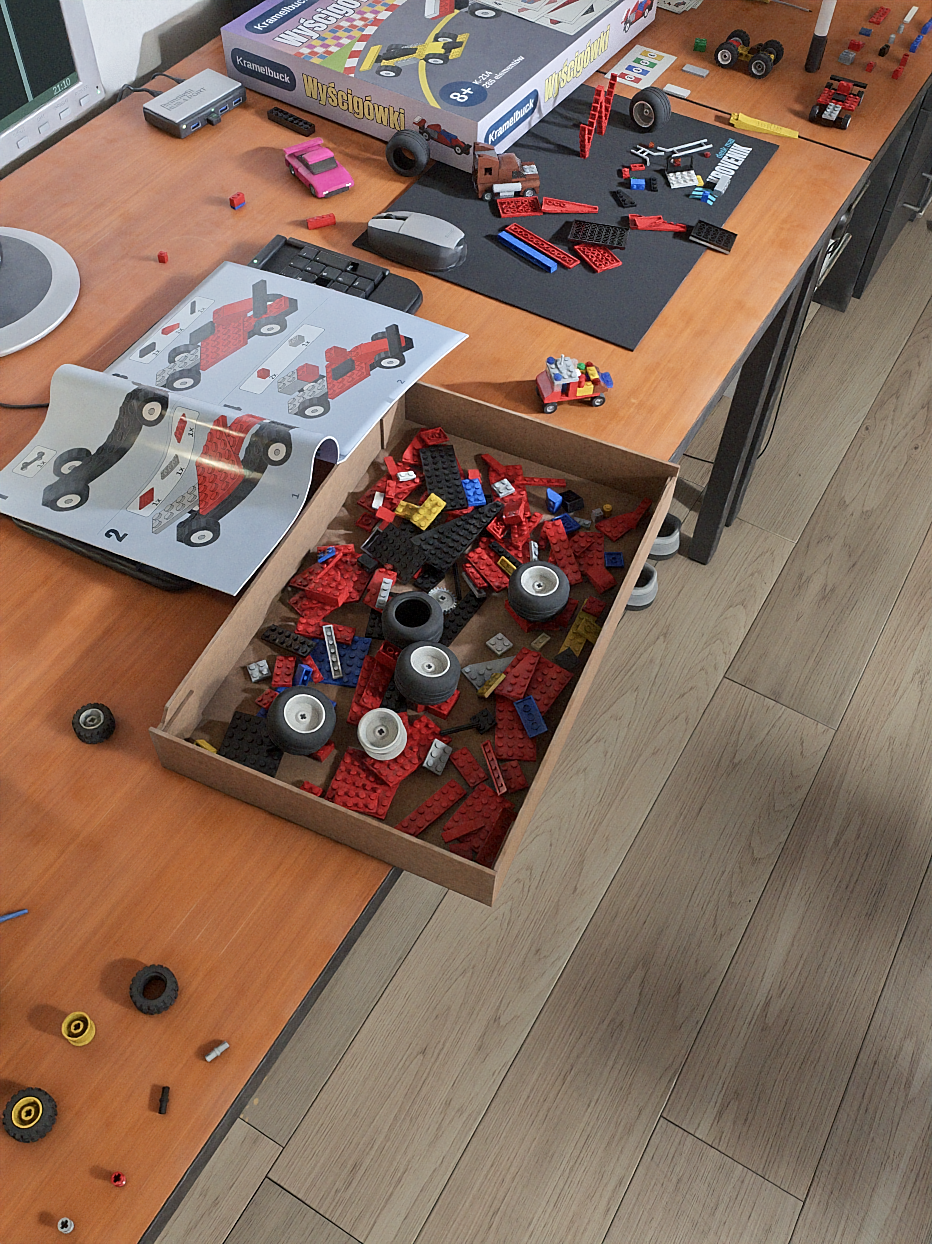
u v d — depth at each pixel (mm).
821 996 1515
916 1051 1476
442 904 1574
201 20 1522
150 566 952
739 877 1613
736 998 1510
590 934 1556
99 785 848
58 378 1029
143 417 992
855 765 1727
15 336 1123
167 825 830
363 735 836
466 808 839
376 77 1325
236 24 1393
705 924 1569
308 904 798
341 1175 1367
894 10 1613
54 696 893
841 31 1571
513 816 834
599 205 1303
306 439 928
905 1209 1365
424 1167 1375
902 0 1632
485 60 1355
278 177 1321
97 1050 735
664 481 1006
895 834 1660
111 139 1357
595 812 1666
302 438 930
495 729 880
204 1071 729
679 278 1227
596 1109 1421
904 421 2181
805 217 1307
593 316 1185
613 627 928
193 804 841
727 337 1177
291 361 1066
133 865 811
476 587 961
